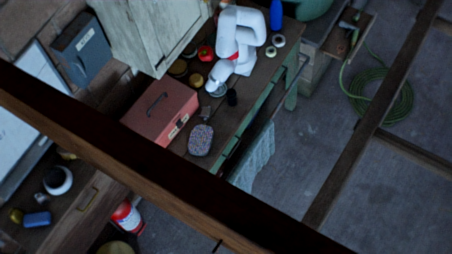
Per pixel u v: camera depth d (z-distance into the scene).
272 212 0.517
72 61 1.836
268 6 2.856
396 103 3.267
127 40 1.923
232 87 2.454
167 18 1.917
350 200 2.997
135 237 3.036
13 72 0.650
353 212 2.958
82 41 1.833
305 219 0.709
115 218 2.631
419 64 3.413
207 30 2.641
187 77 2.506
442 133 3.137
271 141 2.786
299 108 3.349
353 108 3.303
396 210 2.930
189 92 2.296
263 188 3.101
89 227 2.143
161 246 2.991
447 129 3.147
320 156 3.162
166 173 0.552
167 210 0.629
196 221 0.580
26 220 1.865
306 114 3.321
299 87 3.332
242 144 2.994
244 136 3.019
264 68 2.480
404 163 3.070
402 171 3.046
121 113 2.447
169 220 3.067
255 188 3.107
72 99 0.617
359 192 3.015
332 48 2.954
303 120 3.301
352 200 2.995
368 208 2.958
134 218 2.764
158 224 3.062
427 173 3.019
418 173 3.026
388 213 2.927
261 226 0.511
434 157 0.747
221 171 2.888
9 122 1.755
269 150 2.875
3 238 2.046
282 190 3.080
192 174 0.548
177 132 2.345
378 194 2.993
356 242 2.867
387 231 2.875
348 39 2.974
